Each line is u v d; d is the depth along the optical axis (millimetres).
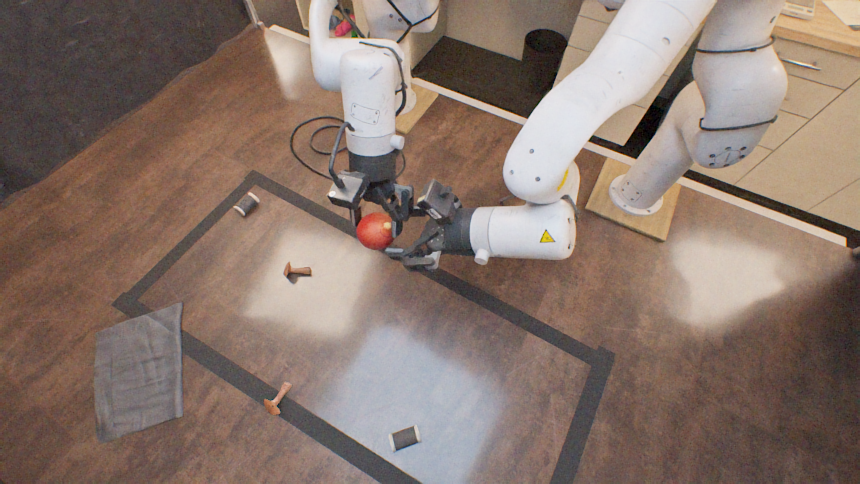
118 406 684
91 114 1006
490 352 735
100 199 924
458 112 1075
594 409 683
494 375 714
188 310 780
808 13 1384
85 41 917
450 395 696
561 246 465
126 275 821
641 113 1918
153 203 918
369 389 702
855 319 766
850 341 744
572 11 2146
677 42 405
